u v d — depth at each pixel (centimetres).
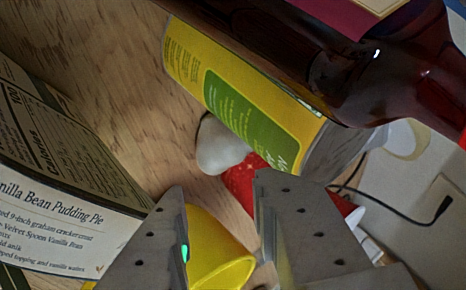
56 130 12.0
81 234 11.1
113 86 20.4
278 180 10.7
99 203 10.9
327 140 16.6
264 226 9.9
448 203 58.3
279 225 9.1
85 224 10.9
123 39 18.8
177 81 22.3
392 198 76.6
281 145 16.9
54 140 11.2
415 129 38.3
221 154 25.9
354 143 19.9
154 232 9.1
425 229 72.7
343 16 8.6
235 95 17.9
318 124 15.5
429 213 68.3
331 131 16.4
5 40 13.5
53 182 9.0
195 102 26.3
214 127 26.8
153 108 23.8
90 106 20.0
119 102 21.4
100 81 19.5
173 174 30.0
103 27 17.4
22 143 9.1
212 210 39.0
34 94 12.9
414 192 68.6
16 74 12.6
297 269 7.5
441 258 73.4
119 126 22.6
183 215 10.2
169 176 29.8
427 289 85.0
